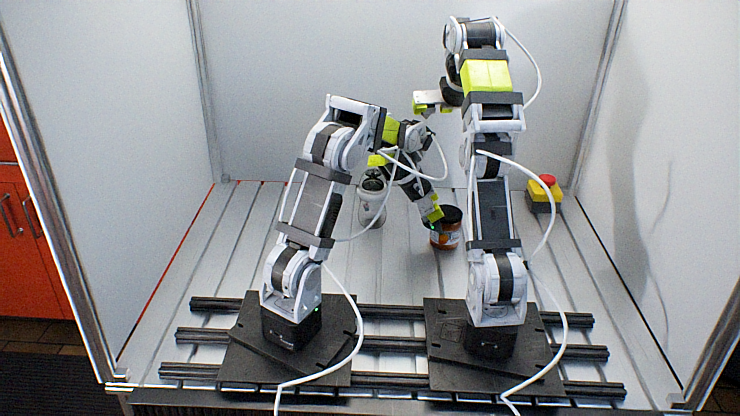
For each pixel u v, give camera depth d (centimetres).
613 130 114.9
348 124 85.2
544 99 124.0
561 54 118.4
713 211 79.6
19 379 178.0
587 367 88.8
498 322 83.2
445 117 127.4
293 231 83.3
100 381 84.1
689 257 85.3
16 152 63.0
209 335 90.6
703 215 82.0
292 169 136.5
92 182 79.3
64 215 69.1
